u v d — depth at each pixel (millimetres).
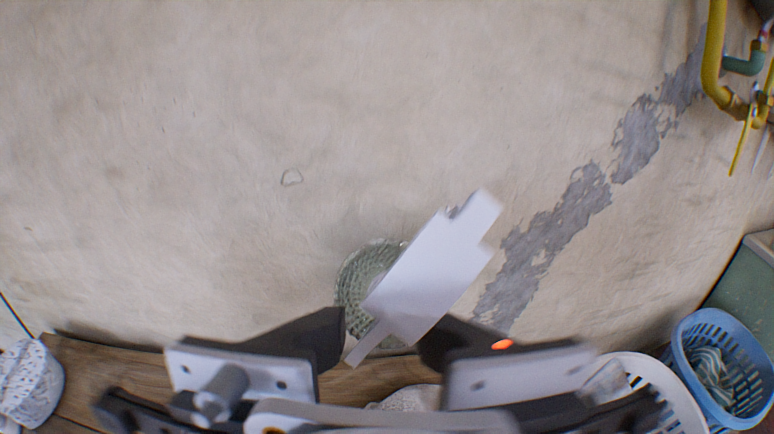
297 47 192
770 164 325
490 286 358
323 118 226
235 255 287
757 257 404
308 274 312
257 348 70
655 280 440
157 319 330
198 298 315
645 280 430
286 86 208
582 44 204
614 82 225
